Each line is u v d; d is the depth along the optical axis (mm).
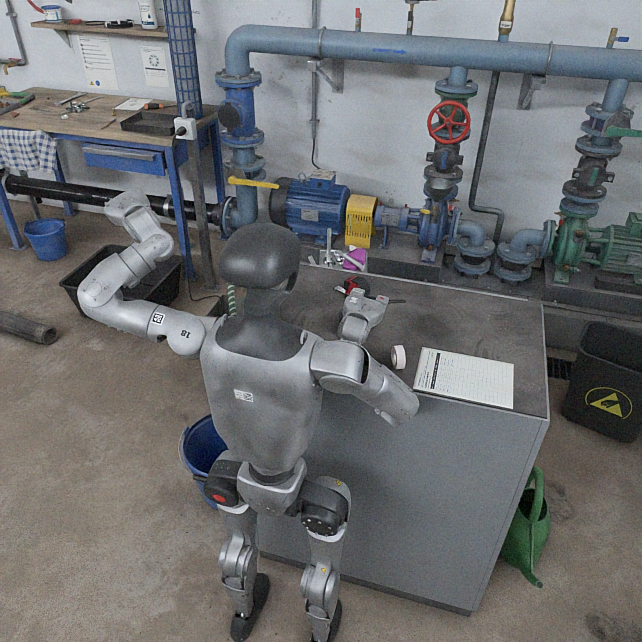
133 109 2990
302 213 2776
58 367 2530
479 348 1300
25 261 3279
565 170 2786
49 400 2360
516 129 2739
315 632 1513
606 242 2490
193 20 2875
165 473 2064
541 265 2867
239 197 2915
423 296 1472
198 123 2832
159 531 1872
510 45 2182
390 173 3055
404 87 2773
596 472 2096
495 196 2964
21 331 2641
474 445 1219
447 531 1427
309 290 1488
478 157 2631
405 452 1296
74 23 2948
